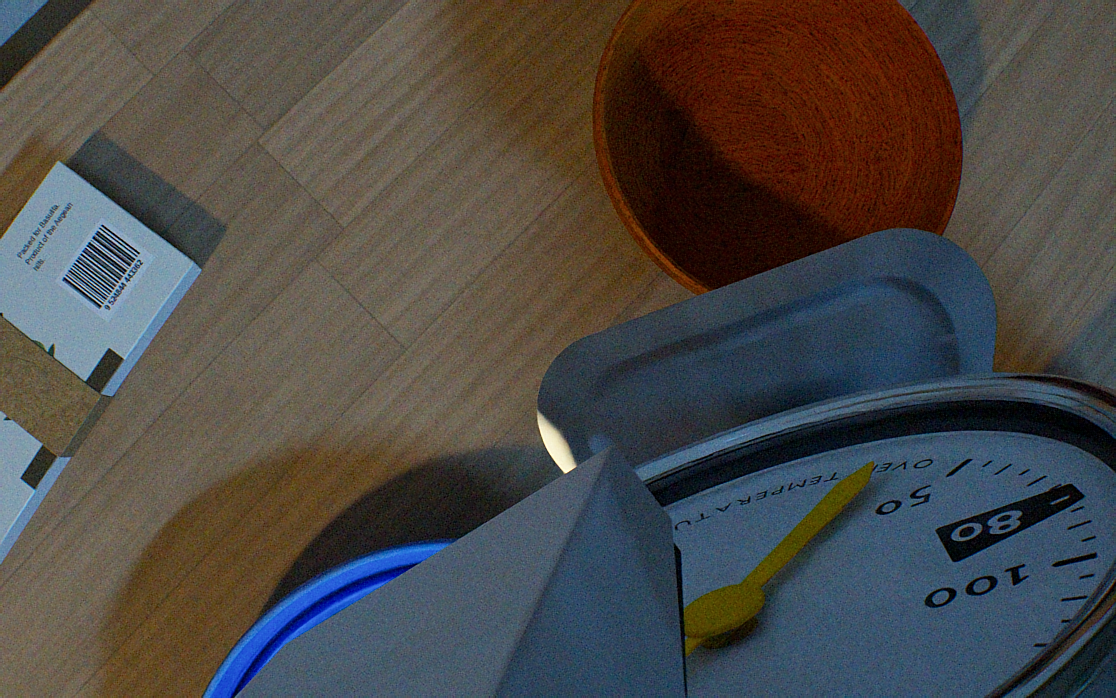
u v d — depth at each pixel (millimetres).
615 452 56
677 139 379
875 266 96
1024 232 405
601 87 330
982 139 406
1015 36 412
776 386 102
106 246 344
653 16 352
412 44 379
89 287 342
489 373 373
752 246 376
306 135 371
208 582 355
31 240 340
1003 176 406
